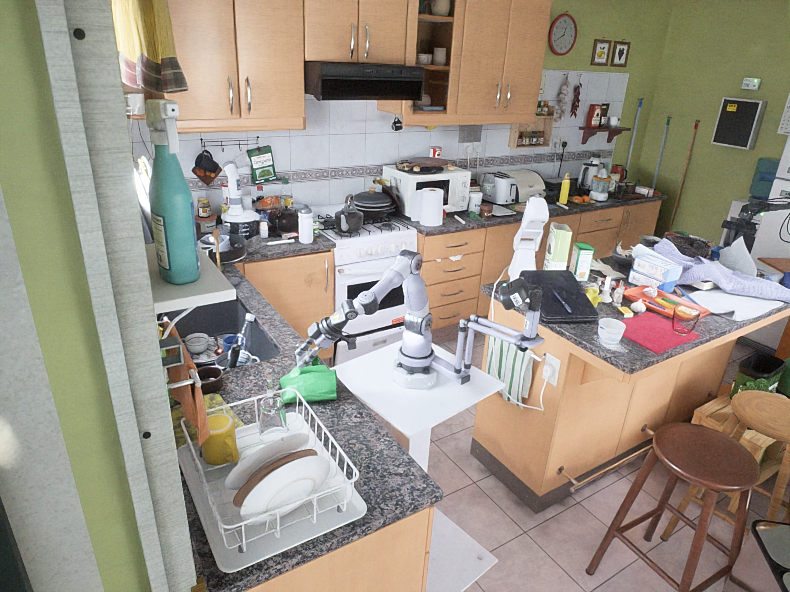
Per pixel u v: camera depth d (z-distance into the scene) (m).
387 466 1.334
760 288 2.301
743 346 3.852
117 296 0.584
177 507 0.727
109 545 0.726
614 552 2.162
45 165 0.530
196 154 2.877
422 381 1.703
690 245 2.665
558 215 3.712
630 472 2.598
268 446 1.076
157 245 0.814
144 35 0.985
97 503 0.694
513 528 2.254
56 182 0.540
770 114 3.995
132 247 0.574
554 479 2.310
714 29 4.216
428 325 1.674
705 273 2.344
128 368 0.620
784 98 3.898
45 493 0.652
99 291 0.561
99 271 0.554
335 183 3.384
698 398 2.836
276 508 1.051
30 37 0.487
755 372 2.389
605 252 4.215
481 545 2.167
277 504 1.057
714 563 2.130
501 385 1.761
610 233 4.159
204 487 1.171
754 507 2.417
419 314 1.643
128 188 0.551
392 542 1.233
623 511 1.908
